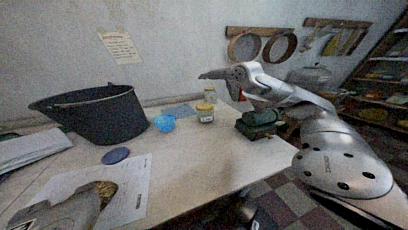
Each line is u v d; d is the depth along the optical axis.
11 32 0.434
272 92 0.227
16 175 0.358
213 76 0.319
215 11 0.606
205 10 0.589
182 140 0.474
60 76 0.562
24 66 0.501
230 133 0.502
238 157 0.384
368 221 0.089
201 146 0.438
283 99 0.231
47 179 0.341
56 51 0.505
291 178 0.963
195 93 0.895
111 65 0.603
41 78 0.543
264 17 0.709
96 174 0.349
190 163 0.371
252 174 0.328
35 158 0.401
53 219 0.140
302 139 0.180
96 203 0.167
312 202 0.804
